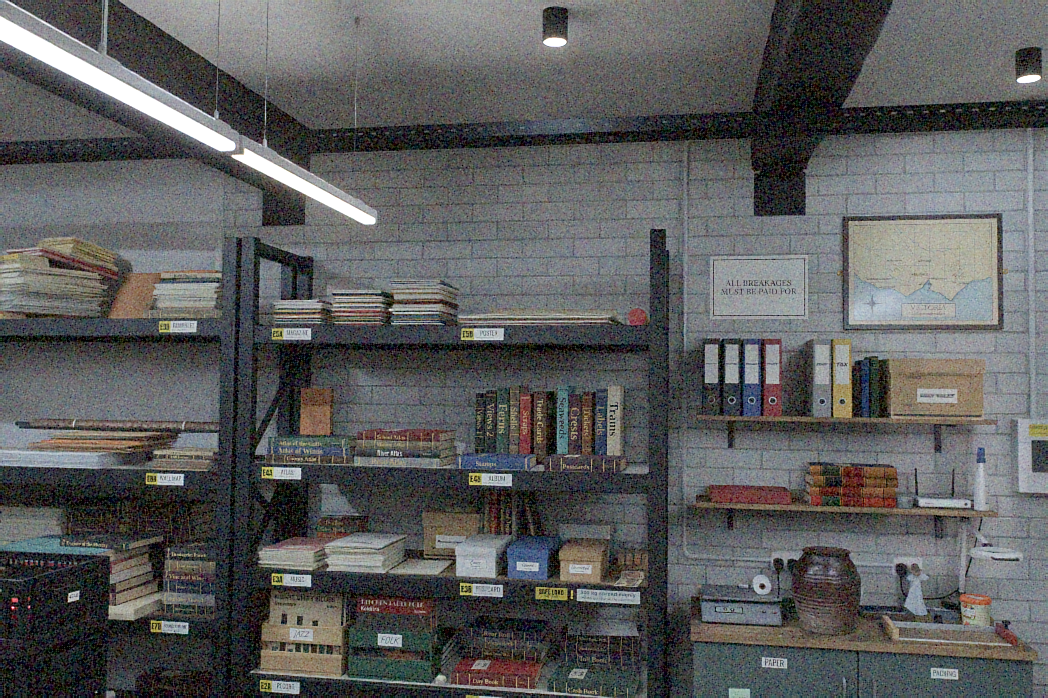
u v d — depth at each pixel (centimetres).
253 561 411.2
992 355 384.3
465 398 423.9
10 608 233.6
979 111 295.6
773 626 349.1
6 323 397.5
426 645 364.3
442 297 372.9
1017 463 374.0
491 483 356.2
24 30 151.7
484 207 426.3
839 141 399.2
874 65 347.3
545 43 302.0
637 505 407.8
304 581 368.0
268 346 442.4
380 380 431.6
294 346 435.1
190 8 302.0
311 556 372.6
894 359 364.2
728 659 339.1
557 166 421.0
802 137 347.7
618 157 416.2
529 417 387.2
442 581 358.1
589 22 309.6
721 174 407.6
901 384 363.9
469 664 374.2
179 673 428.6
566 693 353.5
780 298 400.3
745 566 398.4
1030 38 319.1
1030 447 372.3
